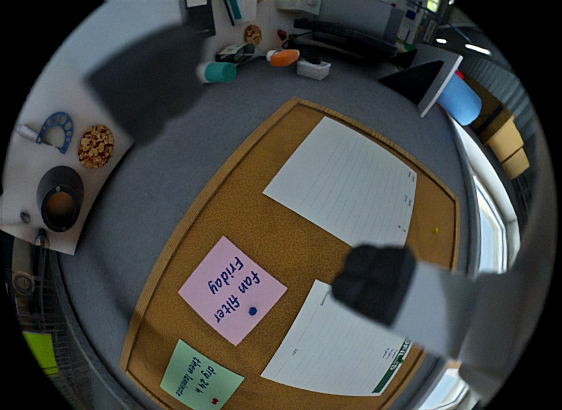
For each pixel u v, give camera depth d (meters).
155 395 0.099
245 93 0.309
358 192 0.210
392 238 0.190
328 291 0.170
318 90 0.317
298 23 0.233
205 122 0.275
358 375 0.130
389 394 0.106
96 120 0.131
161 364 0.128
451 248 0.182
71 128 0.079
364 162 0.227
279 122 0.253
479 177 0.461
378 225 0.196
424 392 0.081
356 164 0.225
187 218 0.192
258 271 0.177
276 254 0.185
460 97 0.171
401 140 0.270
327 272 0.178
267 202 0.205
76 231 0.172
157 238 0.201
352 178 0.217
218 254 0.182
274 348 0.150
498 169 0.346
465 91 0.139
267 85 0.322
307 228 0.195
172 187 0.227
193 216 0.193
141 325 0.147
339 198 0.206
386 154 0.236
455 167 0.263
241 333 0.154
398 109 0.319
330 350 0.146
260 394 0.124
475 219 0.189
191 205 0.197
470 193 0.221
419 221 0.198
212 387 0.123
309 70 0.321
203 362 0.137
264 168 0.221
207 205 0.204
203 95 0.317
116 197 0.225
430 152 0.268
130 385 0.099
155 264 0.172
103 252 0.188
